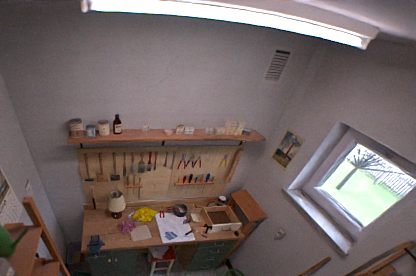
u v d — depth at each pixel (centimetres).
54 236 222.6
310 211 150.8
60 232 249.1
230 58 130.8
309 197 163.7
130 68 129.8
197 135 159.2
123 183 203.8
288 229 172.7
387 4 34.2
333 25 61.1
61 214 230.0
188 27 115.3
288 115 161.2
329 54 119.6
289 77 143.4
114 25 110.9
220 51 127.1
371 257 109.3
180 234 204.3
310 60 134.0
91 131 145.6
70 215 233.2
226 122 161.0
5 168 124.7
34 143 161.2
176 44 121.9
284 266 179.4
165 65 130.7
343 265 126.8
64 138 161.7
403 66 81.8
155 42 119.9
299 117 151.1
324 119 131.3
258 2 56.1
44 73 125.0
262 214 199.1
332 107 124.4
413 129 83.3
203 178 212.2
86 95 139.3
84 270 264.9
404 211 91.5
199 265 249.9
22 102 136.4
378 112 98.2
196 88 144.4
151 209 229.1
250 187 219.7
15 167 138.7
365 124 106.1
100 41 116.2
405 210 91.1
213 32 118.4
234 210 237.1
